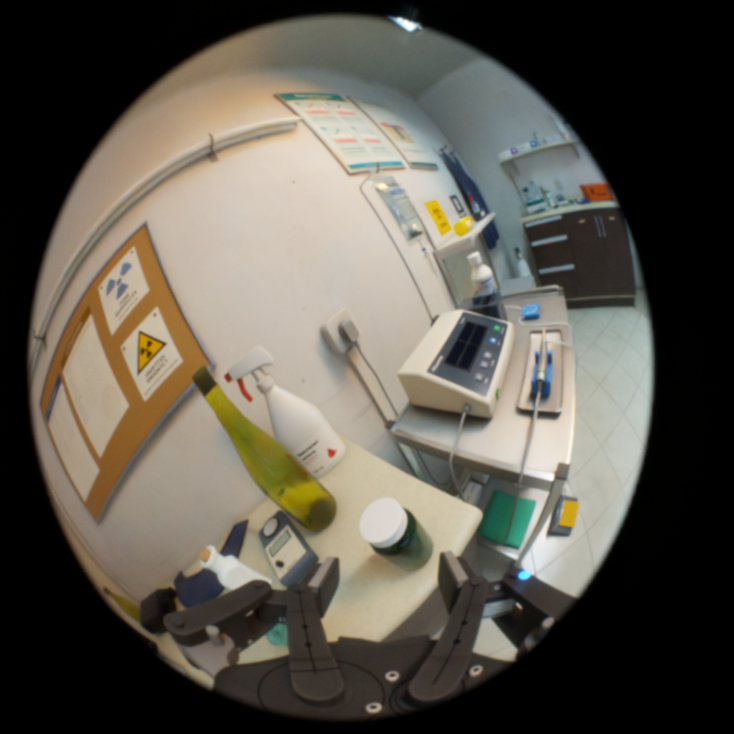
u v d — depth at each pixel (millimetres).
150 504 291
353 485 338
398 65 431
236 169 386
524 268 1199
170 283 330
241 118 350
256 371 357
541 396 236
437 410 420
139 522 257
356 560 212
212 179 357
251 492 437
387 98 738
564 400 189
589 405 481
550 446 172
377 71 522
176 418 356
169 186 290
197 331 378
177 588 229
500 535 414
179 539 319
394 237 655
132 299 279
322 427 394
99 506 166
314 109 469
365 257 593
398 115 764
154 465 315
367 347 595
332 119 511
